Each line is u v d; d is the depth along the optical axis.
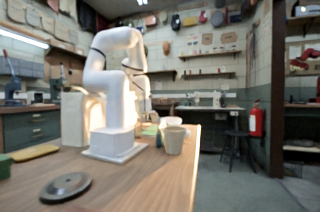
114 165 0.407
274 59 1.624
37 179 0.339
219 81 2.576
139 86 0.710
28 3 1.886
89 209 0.224
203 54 2.666
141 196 0.277
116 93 0.474
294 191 1.423
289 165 1.968
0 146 1.204
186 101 2.914
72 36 2.481
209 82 2.760
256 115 1.809
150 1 2.802
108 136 0.433
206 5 2.716
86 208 0.226
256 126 1.813
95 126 0.643
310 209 1.181
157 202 0.261
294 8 2.098
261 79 1.945
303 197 1.333
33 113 1.434
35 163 0.423
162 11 2.855
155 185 0.312
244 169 1.863
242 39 2.555
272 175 1.668
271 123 1.654
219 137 2.734
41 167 0.398
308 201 1.278
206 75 2.773
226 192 1.413
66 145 0.584
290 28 2.328
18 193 0.289
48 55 2.112
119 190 0.296
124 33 0.535
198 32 2.793
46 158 0.457
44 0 2.078
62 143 0.591
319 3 1.999
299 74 2.294
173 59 2.973
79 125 0.559
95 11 2.923
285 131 2.395
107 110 0.483
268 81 1.741
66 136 0.585
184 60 2.893
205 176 1.704
